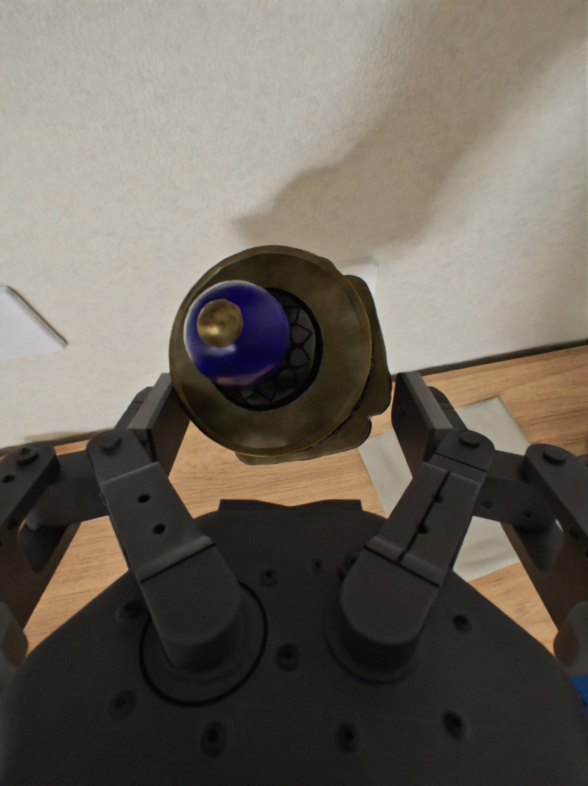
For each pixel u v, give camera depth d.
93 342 0.384
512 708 0.052
